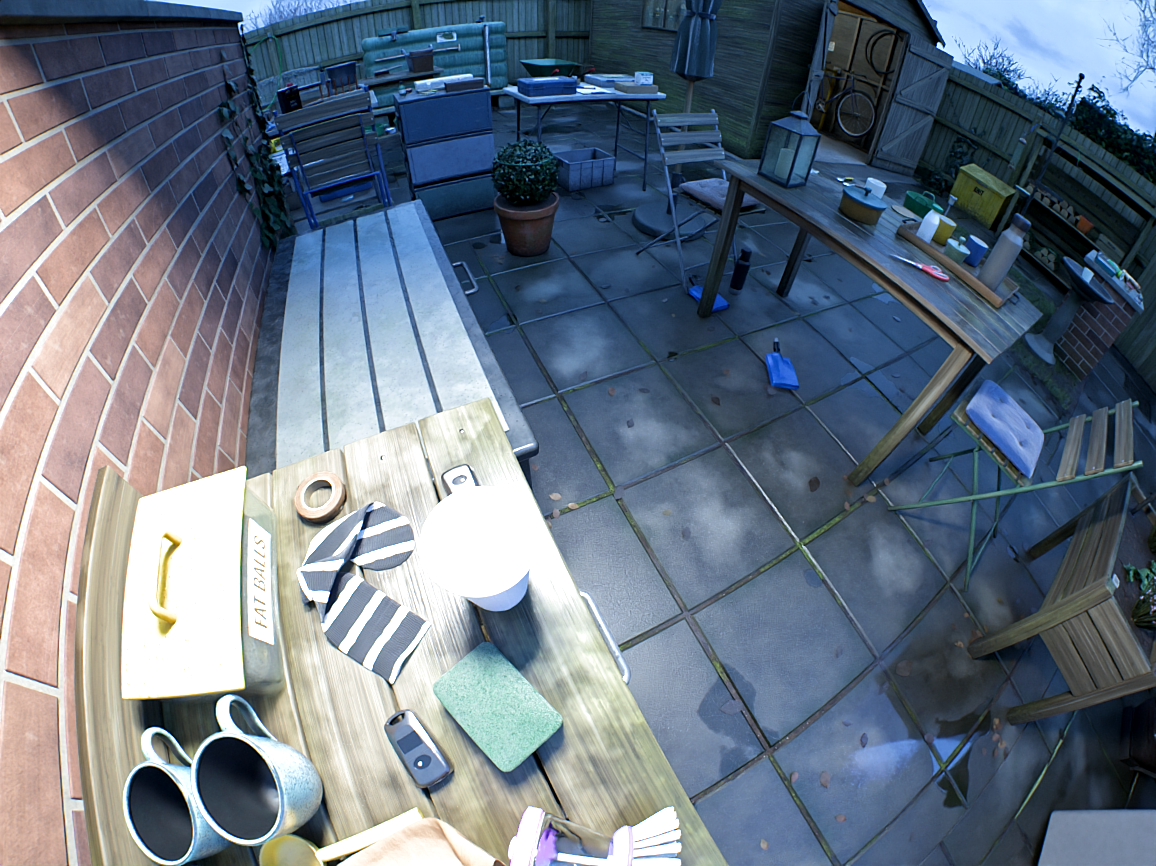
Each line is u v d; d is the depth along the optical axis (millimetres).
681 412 1600
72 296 336
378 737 289
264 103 3953
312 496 436
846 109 4877
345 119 1408
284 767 204
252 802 205
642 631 1094
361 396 815
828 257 2501
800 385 1716
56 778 113
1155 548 550
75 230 333
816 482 1406
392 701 313
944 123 3899
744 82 3265
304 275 1114
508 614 370
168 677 223
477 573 386
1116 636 464
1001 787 633
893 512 1324
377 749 282
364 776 264
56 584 224
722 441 1524
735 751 876
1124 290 1387
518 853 194
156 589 245
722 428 1555
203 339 756
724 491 1386
